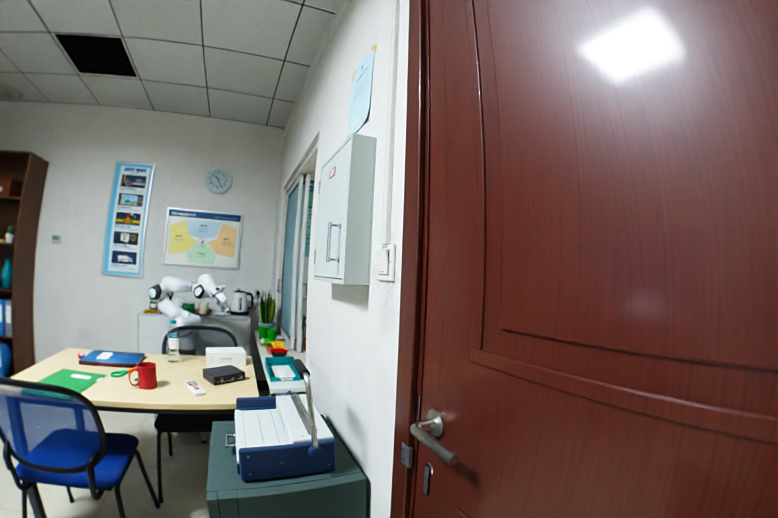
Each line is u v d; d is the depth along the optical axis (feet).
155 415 5.704
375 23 3.278
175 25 5.020
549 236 1.177
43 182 6.625
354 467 2.584
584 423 0.945
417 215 2.042
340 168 3.012
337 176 3.080
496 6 1.465
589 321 0.985
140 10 4.366
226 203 9.580
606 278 0.944
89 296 7.351
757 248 0.526
